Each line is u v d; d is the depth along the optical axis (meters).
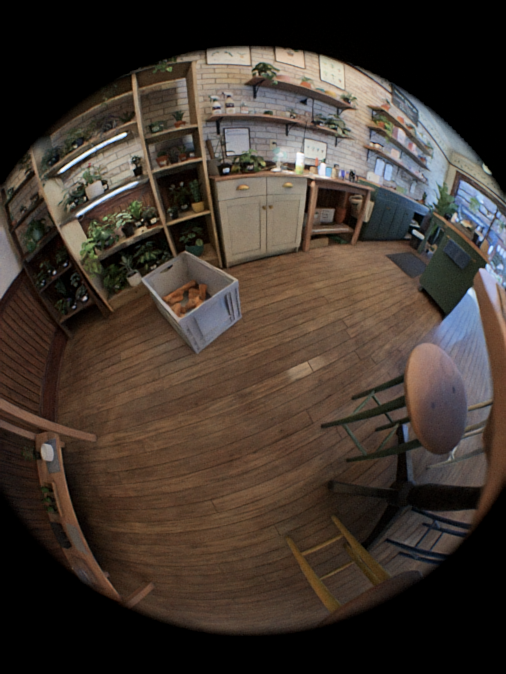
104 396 0.915
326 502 0.585
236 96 0.436
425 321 1.153
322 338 1.101
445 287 1.010
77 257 0.810
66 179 0.421
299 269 1.502
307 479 0.670
